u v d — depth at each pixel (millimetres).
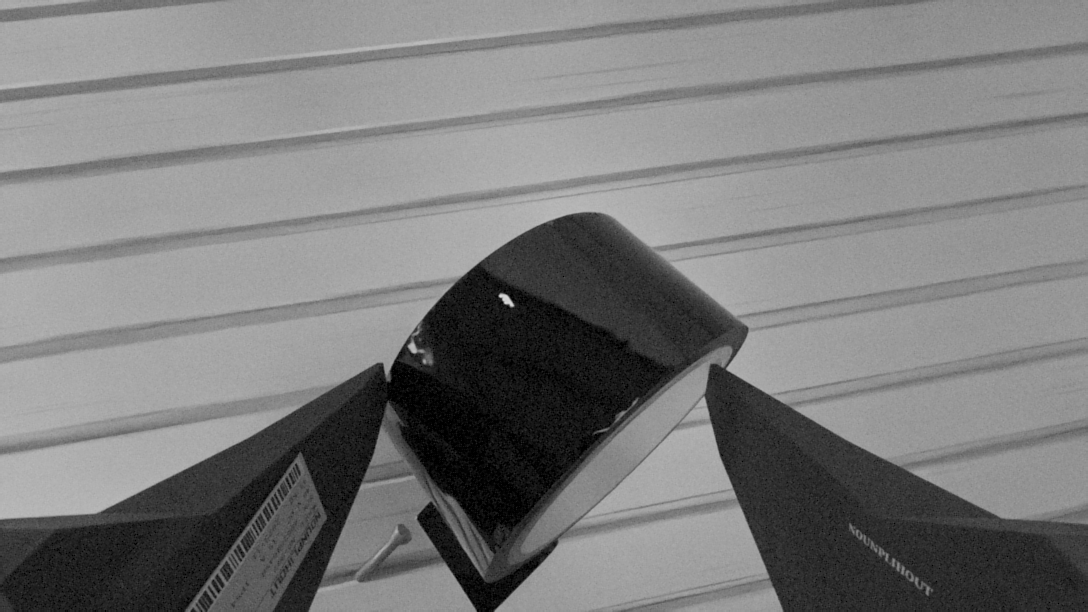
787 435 90
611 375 103
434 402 116
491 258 120
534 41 322
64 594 51
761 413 98
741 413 105
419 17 307
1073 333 317
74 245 278
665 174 321
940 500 73
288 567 87
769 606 284
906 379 318
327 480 98
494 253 121
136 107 288
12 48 287
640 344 107
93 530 54
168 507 71
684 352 107
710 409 123
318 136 299
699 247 317
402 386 122
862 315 308
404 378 122
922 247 316
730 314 128
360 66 301
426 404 117
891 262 313
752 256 306
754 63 321
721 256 305
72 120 285
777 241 322
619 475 176
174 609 65
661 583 281
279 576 85
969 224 320
